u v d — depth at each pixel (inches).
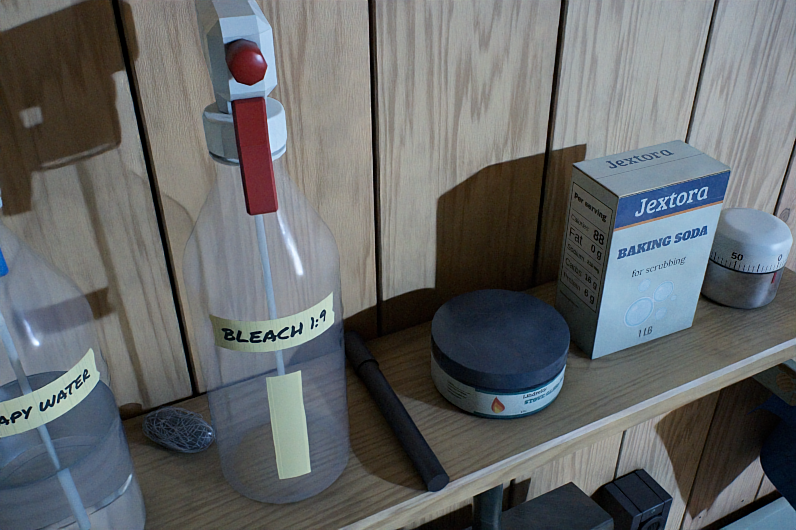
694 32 22.70
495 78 20.26
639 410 20.21
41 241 16.86
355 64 18.16
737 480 39.63
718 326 22.90
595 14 20.70
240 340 14.89
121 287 18.29
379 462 18.67
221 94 12.60
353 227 20.48
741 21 23.38
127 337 19.03
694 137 25.01
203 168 17.70
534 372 18.95
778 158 27.65
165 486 18.12
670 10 21.85
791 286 24.55
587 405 20.21
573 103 21.91
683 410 33.52
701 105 24.41
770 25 24.05
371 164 19.76
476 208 22.21
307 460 16.95
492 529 24.97
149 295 18.73
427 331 22.84
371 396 20.57
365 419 19.87
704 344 22.22
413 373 21.32
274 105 14.09
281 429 16.21
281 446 16.47
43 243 16.90
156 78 16.22
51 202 16.54
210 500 17.77
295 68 17.53
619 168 20.08
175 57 16.18
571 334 22.38
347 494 17.88
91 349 14.06
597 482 33.16
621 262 20.13
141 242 17.95
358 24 17.70
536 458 19.09
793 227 30.30
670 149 21.00
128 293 18.45
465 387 19.47
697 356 21.79
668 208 19.82
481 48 19.60
